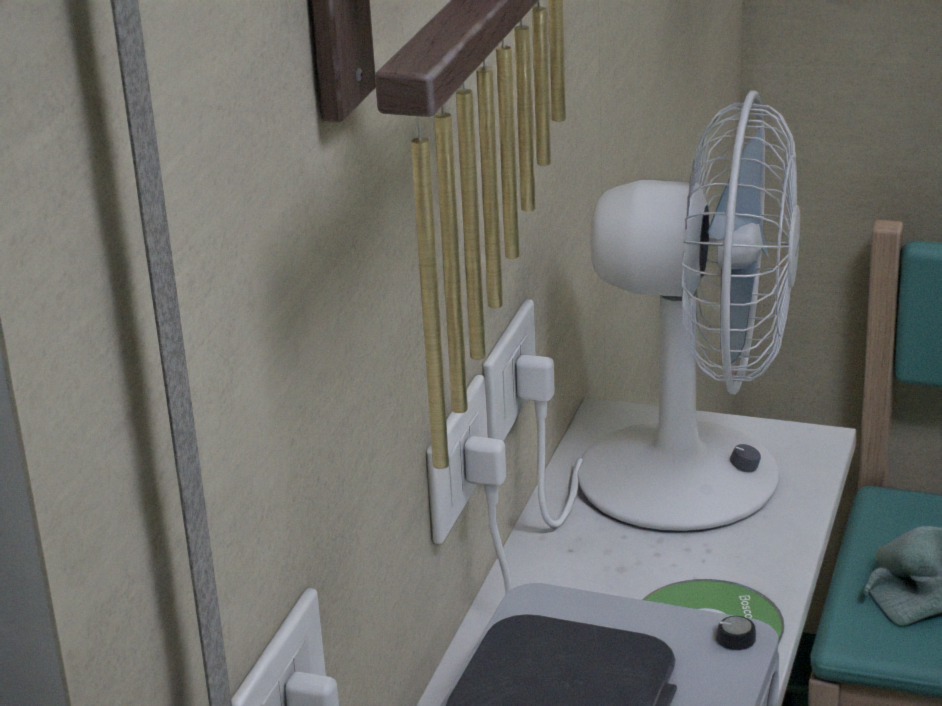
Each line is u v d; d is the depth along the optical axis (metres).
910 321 2.475
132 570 0.973
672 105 2.096
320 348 1.186
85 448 0.913
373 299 1.266
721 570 1.582
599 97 1.785
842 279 2.566
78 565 0.918
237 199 1.046
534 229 1.620
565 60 1.658
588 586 1.571
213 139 1.010
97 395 0.918
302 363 1.160
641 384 2.095
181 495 0.961
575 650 1.368
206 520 0.991
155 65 0.939
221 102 1.014
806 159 2.503
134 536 0.971
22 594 0.902
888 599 2.350
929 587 2.310
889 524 2.508
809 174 2.511
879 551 2.396
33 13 0.827
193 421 0.963
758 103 1.601
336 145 1.175
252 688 1.118
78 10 0.863
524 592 1.447
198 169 0.997
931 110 2.421
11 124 0.820
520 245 1.585
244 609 1.115
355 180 1.212
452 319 1.094
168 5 0.946
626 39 1.862
